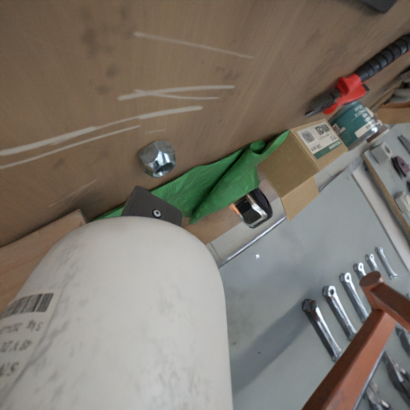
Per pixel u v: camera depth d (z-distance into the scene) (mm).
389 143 901
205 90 100
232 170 218
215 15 61
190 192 244
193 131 131
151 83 76
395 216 804
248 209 372
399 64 278
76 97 60
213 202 261
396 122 727
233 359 412
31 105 52
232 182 231
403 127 1030
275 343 446
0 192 70
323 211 613
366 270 589
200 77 89
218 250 512
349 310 525
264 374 413
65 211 117
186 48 69
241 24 70
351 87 181
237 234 538
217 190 244
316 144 270
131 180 140
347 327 505
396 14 129
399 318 281
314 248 561
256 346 434
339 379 295
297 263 532
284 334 459
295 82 144
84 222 119
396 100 387
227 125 151
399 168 818
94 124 76
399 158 830
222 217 521
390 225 729
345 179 692
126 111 82
